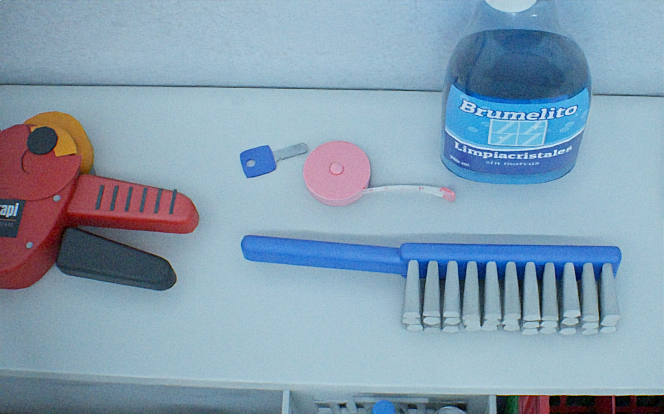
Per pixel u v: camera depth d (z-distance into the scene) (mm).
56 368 684
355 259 703
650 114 799
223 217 745
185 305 711
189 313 708
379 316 712
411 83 799
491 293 683
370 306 715
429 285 686
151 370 687
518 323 691
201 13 719
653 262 737
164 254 729
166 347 695
